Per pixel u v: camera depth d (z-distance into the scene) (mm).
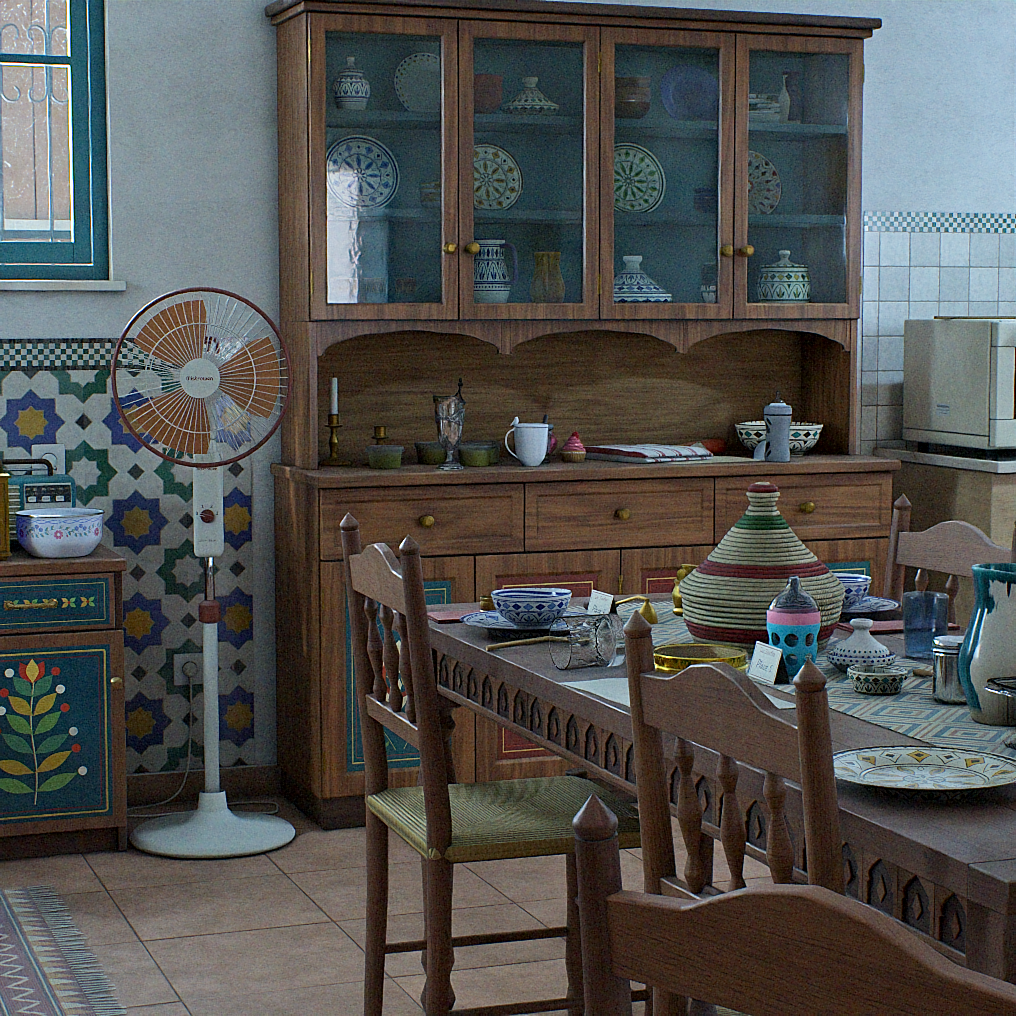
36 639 4938
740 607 3290
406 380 5681
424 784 3346
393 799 3646
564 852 3419
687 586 3368
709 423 5999
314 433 5317
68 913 4545
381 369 5655
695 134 5788
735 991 1455
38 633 4959
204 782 5590
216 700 5145
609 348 5875
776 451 5592
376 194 5566
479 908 4588
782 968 1422
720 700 2288
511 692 3428
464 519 5303
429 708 3323
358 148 5571
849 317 5785
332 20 5221
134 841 5096
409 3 5251
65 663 4966
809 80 5983
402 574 3308
